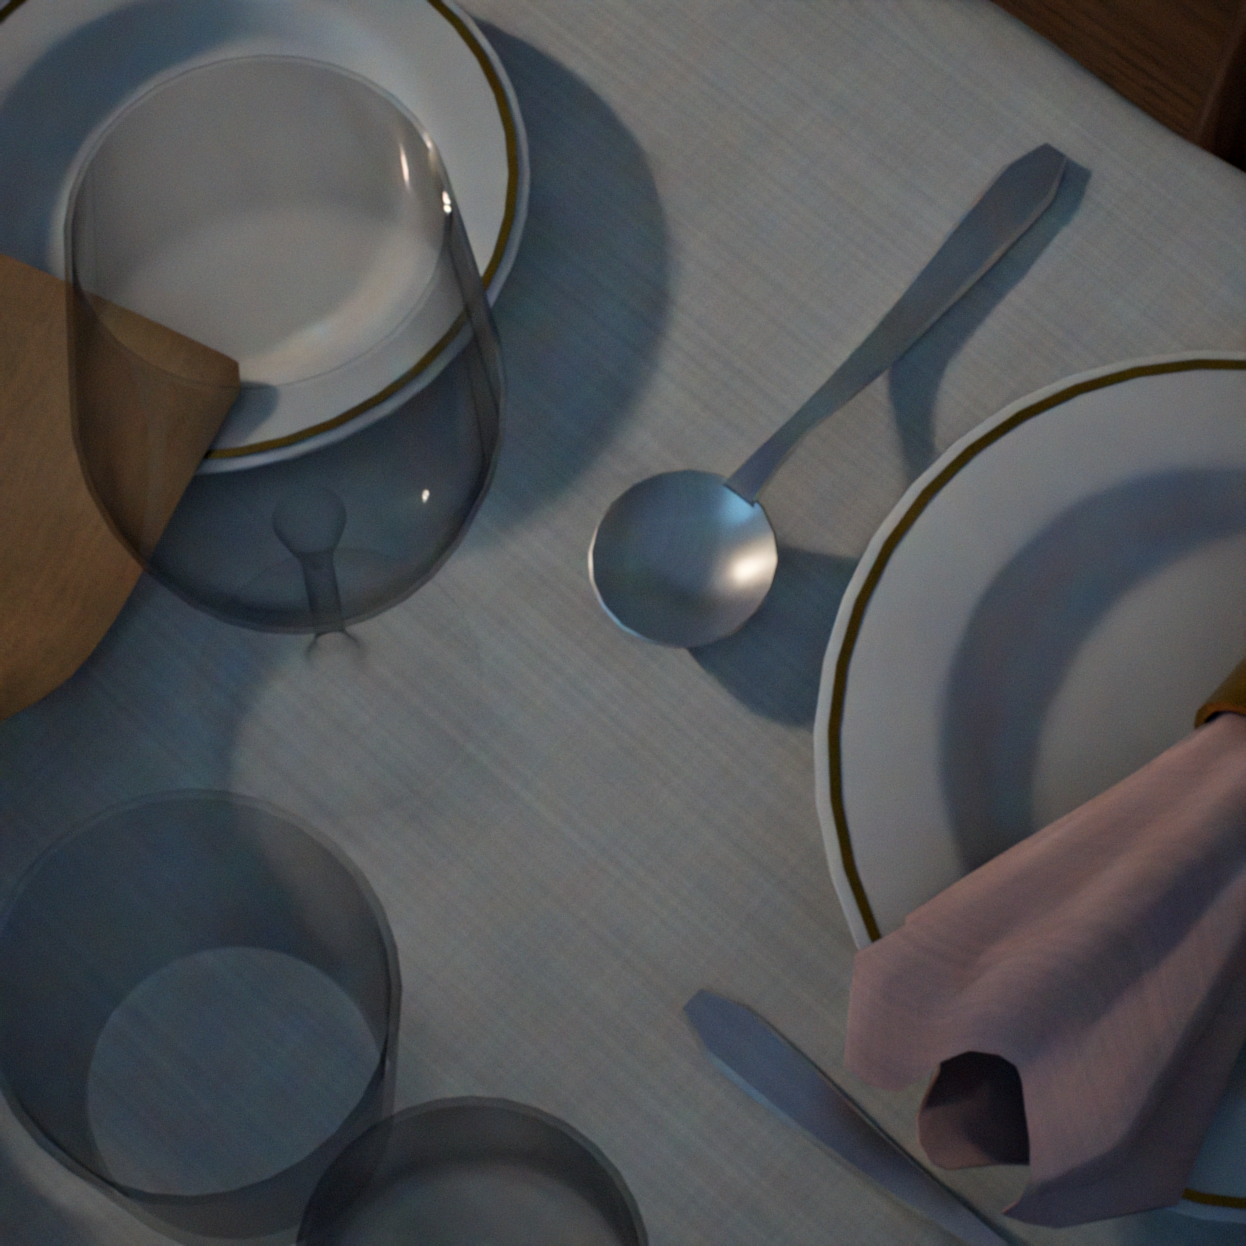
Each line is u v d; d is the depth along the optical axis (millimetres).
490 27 688
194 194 661
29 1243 562
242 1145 572
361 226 658
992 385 650
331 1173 570
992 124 680
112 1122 573
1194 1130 548
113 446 619
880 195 671
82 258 653
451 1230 566
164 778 605
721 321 655
